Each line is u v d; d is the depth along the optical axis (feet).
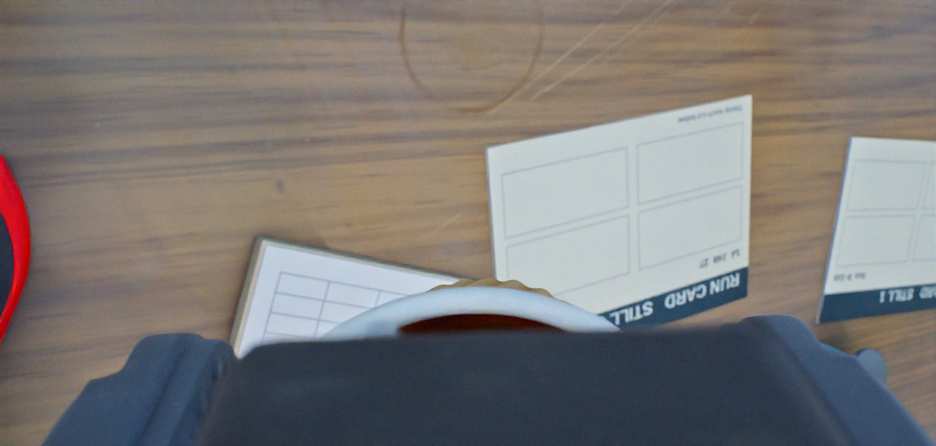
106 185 1.067
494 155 1.316
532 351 0.167
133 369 0.353
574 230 1.422
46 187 1.033
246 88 1.122
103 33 1.022
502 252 1.365
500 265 1.369
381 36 1.193
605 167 1.421
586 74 1.369
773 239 1.664
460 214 1.321
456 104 1.273
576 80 1.362
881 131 1.744
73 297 1.079
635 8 1.383
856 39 1.645
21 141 1.007
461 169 1.303
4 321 1.010
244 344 1.176
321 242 1.224
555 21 1.319
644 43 1.408
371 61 1.195
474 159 1.310
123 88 1.049
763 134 1.585
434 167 1.281
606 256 1.467
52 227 1.047
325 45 1.159
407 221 1.281
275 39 1.125
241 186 1.150
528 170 1.351
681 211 1.523
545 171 1.367
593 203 1.427
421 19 1.215
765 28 1.526
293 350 0.167
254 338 1.181
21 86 0.992
